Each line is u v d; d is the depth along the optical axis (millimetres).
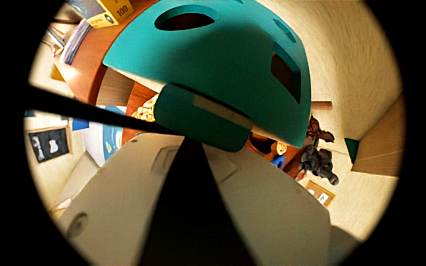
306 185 555
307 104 53
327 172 105
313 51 73
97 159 523
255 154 57
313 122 174
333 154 350
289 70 85
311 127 184
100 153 574
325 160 154
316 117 299
